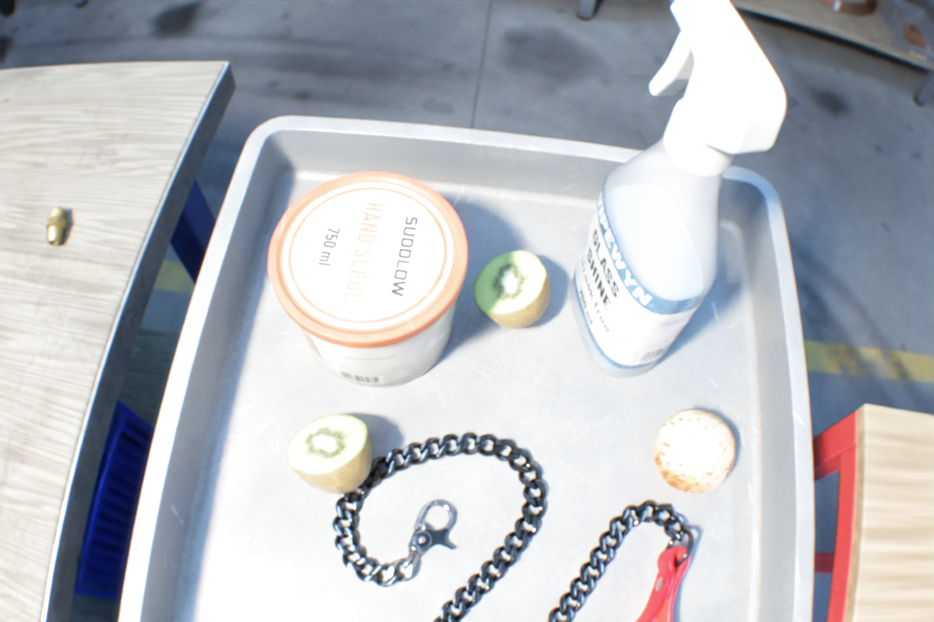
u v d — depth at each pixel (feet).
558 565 1.298
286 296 1.240
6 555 1.178
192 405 1.317
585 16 5.955
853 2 5.740
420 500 1.364
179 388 1.275
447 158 1.661
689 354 1.538
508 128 5.259
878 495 1.308
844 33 5.399
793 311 1.392
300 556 1.294
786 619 1.087
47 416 1.357
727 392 1.491
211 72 1.904
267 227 1.682
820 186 5.118
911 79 6.051
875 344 4.386
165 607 1.165
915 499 1.295
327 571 1.281
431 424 1.447
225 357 1.494
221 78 1.902
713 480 1.301
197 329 1.341
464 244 1.303
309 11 5.997
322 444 1.306
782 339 1.383
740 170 1.588
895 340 4.404
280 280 1.258
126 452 3.208
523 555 1.309
